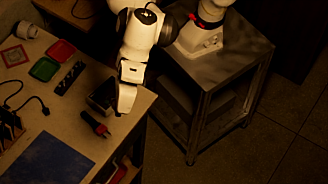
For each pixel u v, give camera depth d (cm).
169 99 297.8
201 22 251.4
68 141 213.2
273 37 318.5
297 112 323.5
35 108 219.5
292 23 304.3
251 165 304.4
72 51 234.1
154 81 309.4
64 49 234.4
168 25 184.9
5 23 232.2
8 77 225.9
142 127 233.3
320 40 303.9
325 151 311.7
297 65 323.1
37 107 219.8
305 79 335.6
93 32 278.5
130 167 265.5
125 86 180.8
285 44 317.2
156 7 198.4
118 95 179.5
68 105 221.1
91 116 219.3
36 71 227.9
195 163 302.8
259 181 299.9
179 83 297.4
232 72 255.4
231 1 231.4
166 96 298.8
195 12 254.6
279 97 327.9
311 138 315.4
